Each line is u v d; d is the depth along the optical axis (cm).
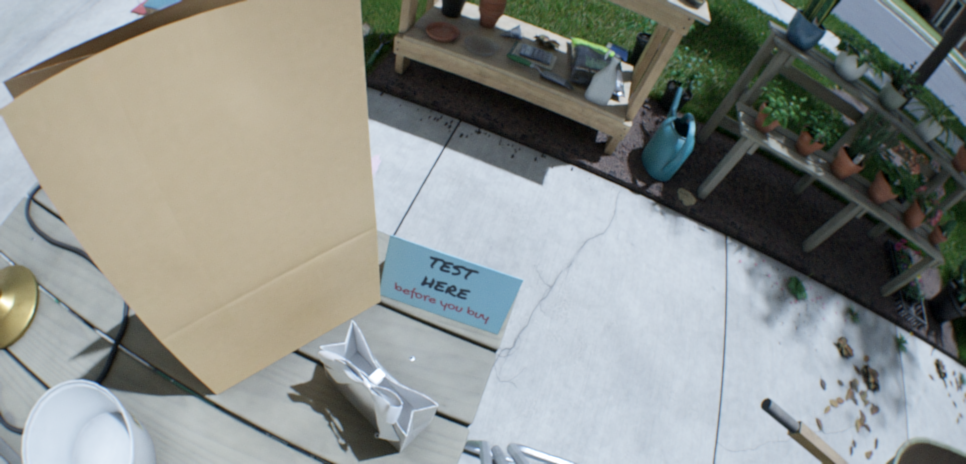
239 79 24.3
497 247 165.5
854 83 155.8
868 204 163.3
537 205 179.9
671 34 147.0
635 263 174.5
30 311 40.6
